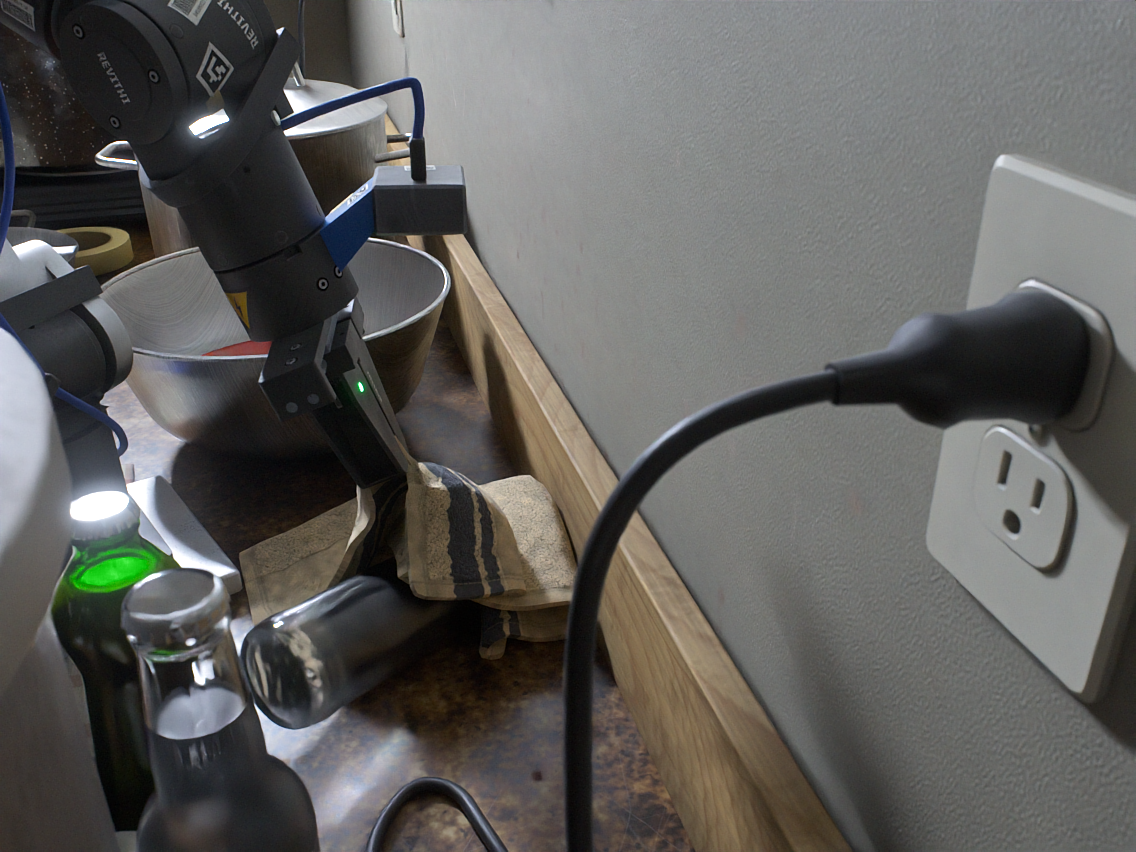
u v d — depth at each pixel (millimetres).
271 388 447
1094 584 237
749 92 385
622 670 537
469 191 979
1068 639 248
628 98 514
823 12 327
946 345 222
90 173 1226
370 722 531
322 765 505
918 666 324
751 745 392
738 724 402
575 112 606
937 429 297
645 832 469
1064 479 241
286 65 470
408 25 1225
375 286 865
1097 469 231
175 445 790
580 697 237
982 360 223
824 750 397
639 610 492
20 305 541
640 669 504
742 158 398
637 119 505
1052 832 272
